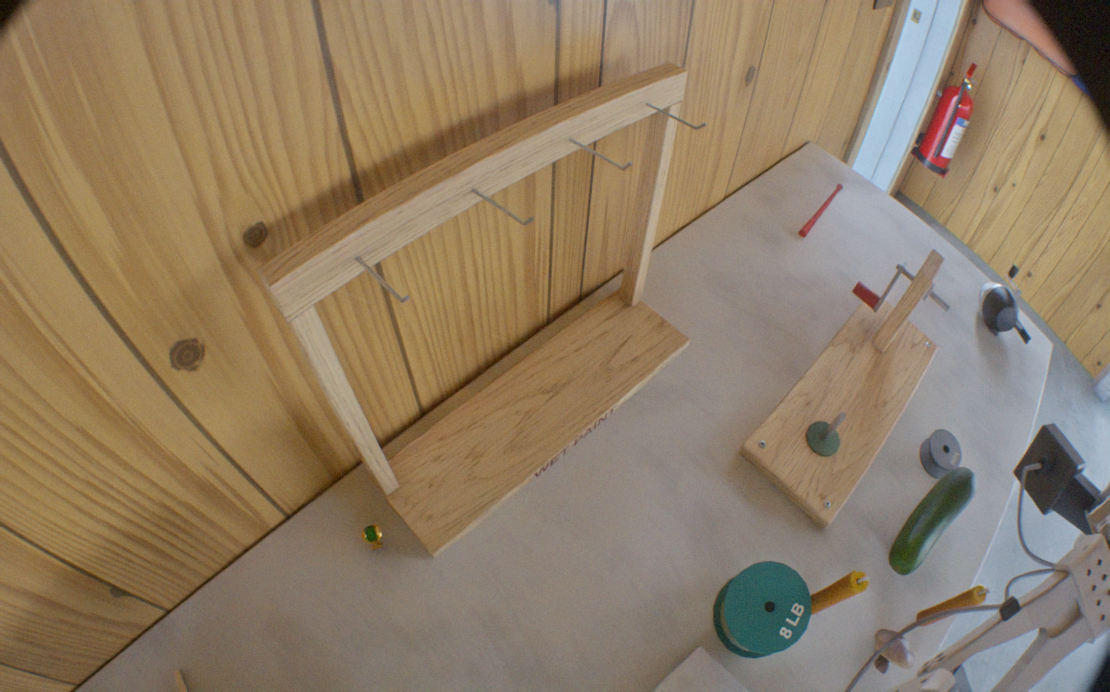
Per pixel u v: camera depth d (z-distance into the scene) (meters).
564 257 0.569
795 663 0.442
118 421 0.304
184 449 0.366
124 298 0.259
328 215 0.335
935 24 1.234
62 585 0.331
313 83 0.261
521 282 0.546
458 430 0.552
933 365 0.607
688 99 0.519
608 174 0.520
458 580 0.492
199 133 0.233
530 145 0.336
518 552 0.505
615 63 0.411
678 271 0.674
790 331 0.630
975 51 1.388
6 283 0.190
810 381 0.573
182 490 0.389
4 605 0.283
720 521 0.517
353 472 0.545
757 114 0.648
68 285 0.224
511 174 0.344
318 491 0.535
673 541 0.508
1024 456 0.260
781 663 0.443
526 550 0.506
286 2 0.213
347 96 0.282
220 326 0.327
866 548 0.494
